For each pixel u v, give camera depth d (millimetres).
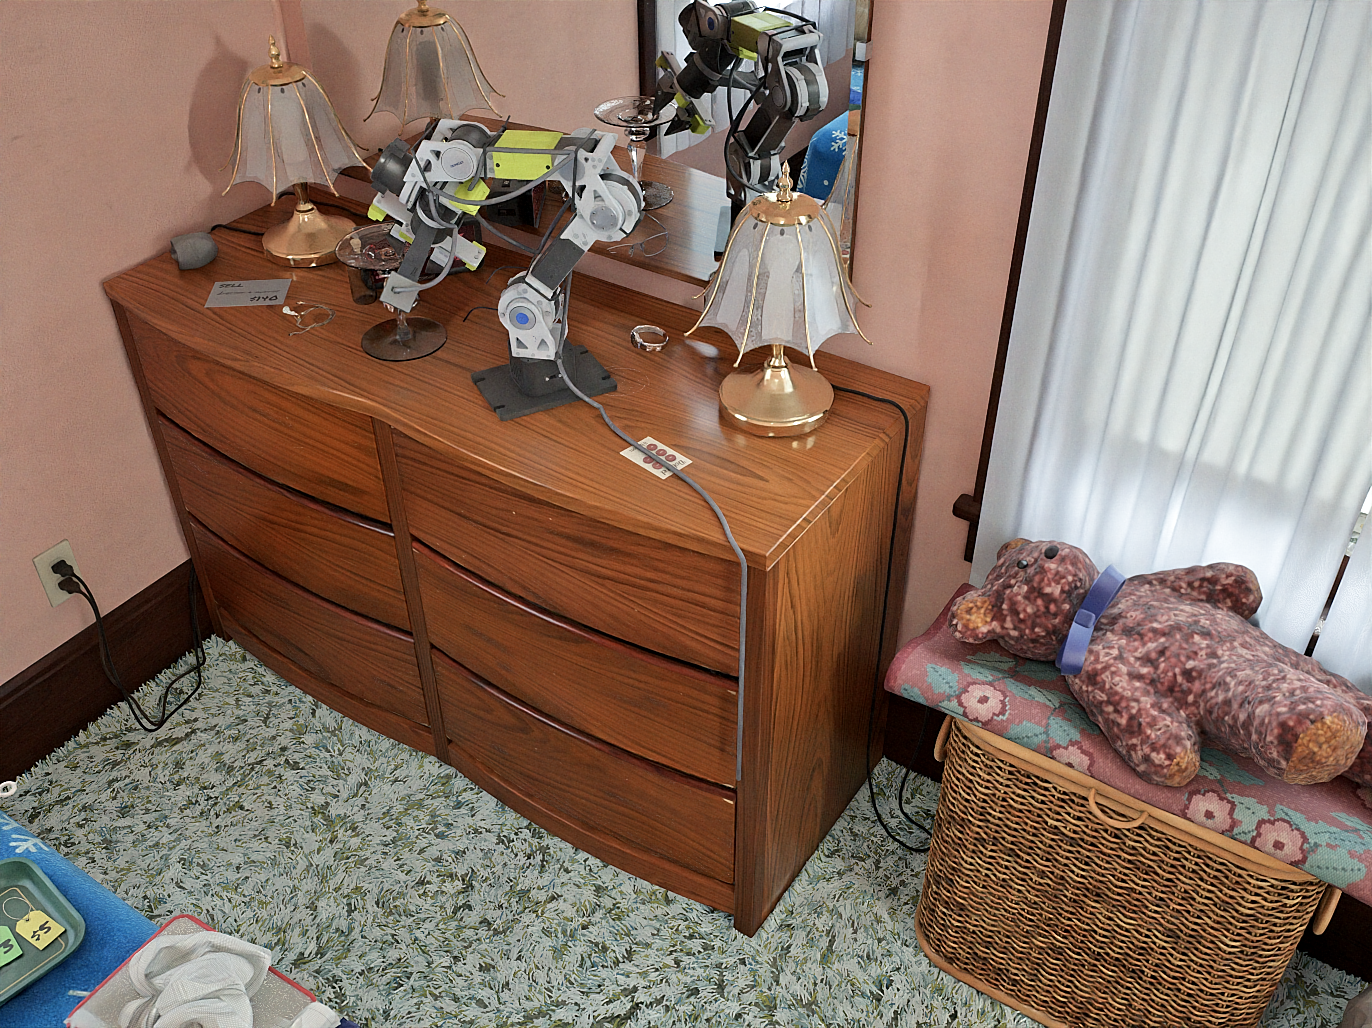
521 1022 1984
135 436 2337
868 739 2232
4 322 2046
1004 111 1628
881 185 1784
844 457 1743
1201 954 1696
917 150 1725
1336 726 1398
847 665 2013
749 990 2030
